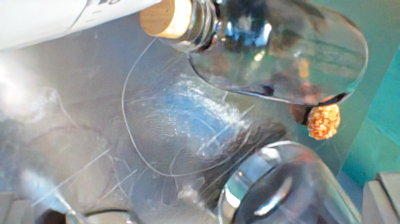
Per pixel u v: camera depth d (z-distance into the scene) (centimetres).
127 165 30.5
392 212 11.5
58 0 14.1
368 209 12.4
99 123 27.9
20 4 13.5
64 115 26.5
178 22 23.1
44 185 28.1
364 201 12.7
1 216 11.5
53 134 26.7
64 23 15.1
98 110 27.4
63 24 15.1
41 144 26.7
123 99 27.9
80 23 15.6
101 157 29.1
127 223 31.2
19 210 11.9
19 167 26.7
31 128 25.9
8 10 13.4
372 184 12.3
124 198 31.7
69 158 28.0
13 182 27.0
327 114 35.7
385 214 11.5
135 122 29.1
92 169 29.3
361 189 77.1
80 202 30.1
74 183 29.1
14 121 25.2
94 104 27.1
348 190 76.4
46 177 27.9
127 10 16.5
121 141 29.3
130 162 30.5
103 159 29.3
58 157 27.6
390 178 12.2
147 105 28.9
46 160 27.3
